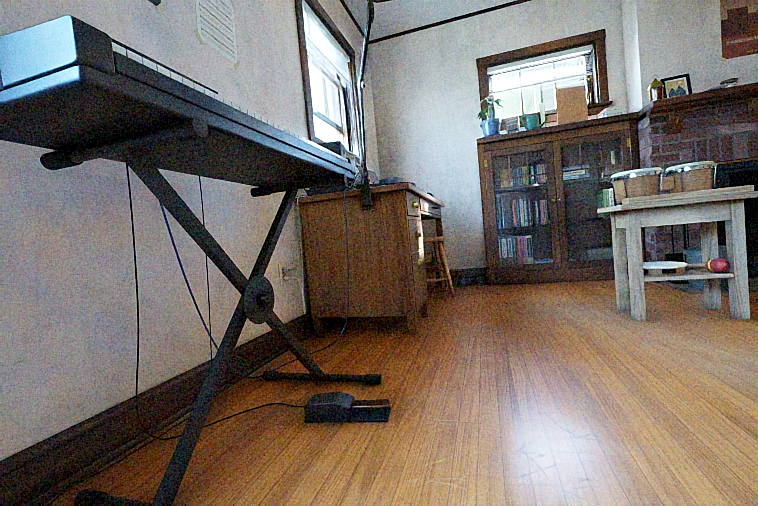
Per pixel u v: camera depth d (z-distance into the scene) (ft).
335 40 8.565
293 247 5.939
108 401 2.929
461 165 10.651
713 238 5.364
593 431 2.624
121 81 1.535
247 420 3.295
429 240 8.315
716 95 7.217
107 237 3.026
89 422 2.757
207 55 4.350
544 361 4.026
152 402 3.239
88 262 2.866
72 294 2.738
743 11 7.789
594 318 5.548
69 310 2.710
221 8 4.661
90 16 3.035
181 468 2.263
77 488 2.525
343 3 9.245
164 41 3.752
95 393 2.839
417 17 10.210
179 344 3.634
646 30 8.338
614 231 5.758
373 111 11.289
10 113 1.601
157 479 2.542
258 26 5.460
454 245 10.872
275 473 2.484
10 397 2.342
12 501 2.268
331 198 5.713
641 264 5.148
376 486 2.259
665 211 5.034
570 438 2.566
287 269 5.528
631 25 8.678
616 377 3.461
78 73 1.384
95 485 2.540
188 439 2.338
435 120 10.791
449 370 4.025
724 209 4.832
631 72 8.887
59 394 2.606
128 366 3.112
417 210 6.327
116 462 2.786
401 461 2.486
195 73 4.138
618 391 3.183
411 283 5.488
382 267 5.612
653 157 7.841
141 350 3.238
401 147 11.160
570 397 3.157
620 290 5.777
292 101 6.298
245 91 5.020
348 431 2.941
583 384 3.380
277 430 3.064
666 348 4.070
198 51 4.211
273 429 3.087
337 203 5.769
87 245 2.869
